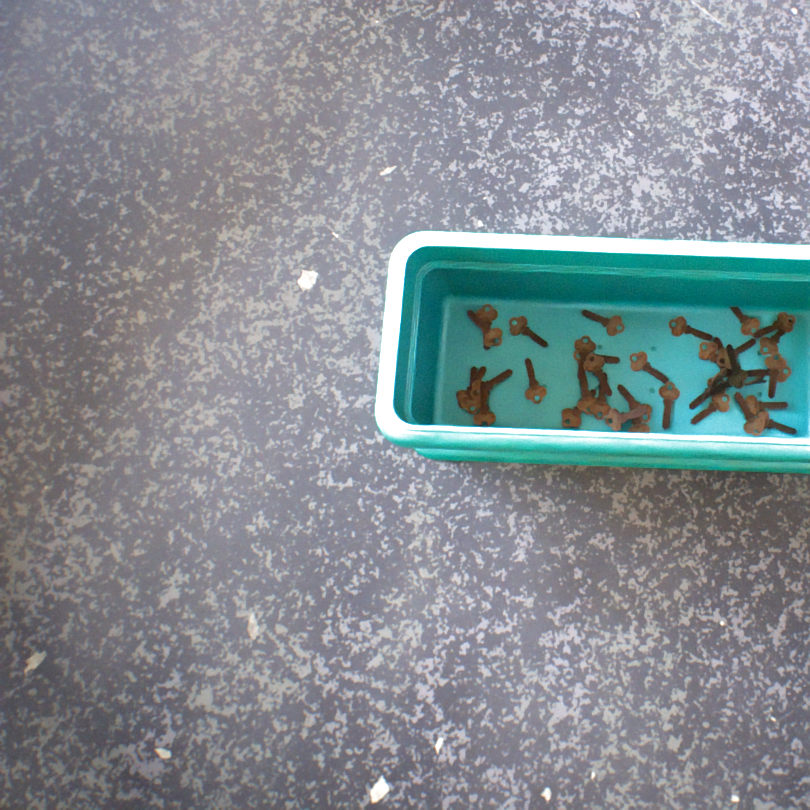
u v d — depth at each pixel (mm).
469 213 1228
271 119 1258
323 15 1296
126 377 1173
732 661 1098
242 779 1063
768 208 1233
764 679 1093
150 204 1228
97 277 1203
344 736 1075
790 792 1065
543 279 1129
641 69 1280
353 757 1070
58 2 1297
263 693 1085
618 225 1226
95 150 1245
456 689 1088
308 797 1059
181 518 1132
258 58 1279
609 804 1060
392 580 1117
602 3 1304
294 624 1104
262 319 1192
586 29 1294
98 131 1252
